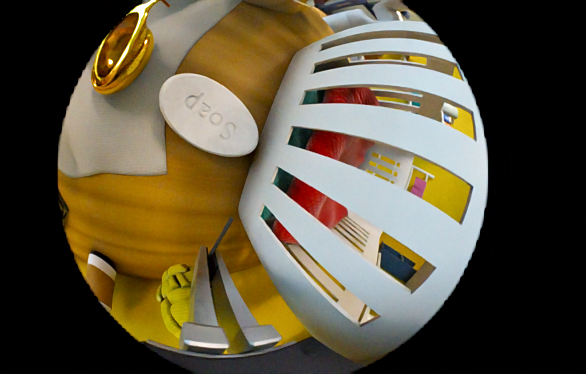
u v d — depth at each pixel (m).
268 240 0.092
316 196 0.133
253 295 0.179
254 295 0.180
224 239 0.167
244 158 0.139
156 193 0.089
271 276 0.081
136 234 0.076
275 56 0.103
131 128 0.053
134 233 0.074
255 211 0.115
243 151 0.099
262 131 0.131
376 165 0.873
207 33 0.052
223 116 0.085
